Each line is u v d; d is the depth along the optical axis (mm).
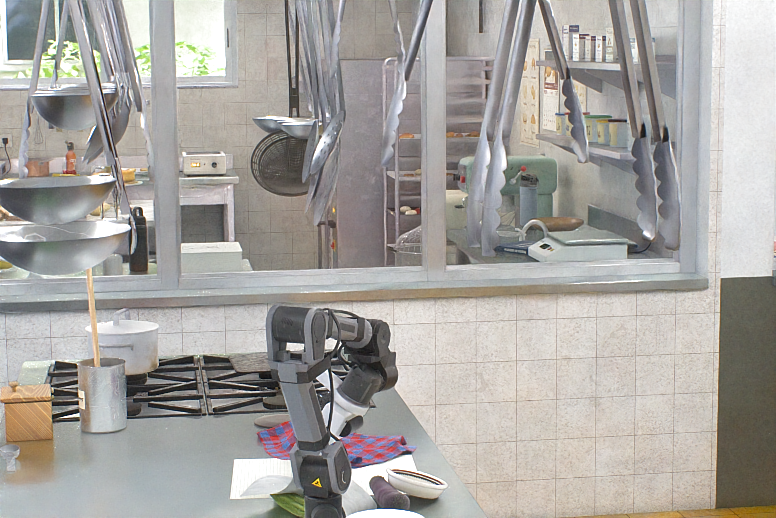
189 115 10422
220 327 5381
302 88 9634
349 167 9311
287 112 10523
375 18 10529
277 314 2484
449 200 8215
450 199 8217
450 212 8220
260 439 3307
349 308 5445
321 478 2582
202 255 5692
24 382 3905
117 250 7504
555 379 5602
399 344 5492
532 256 6124
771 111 5590
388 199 9376
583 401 5631
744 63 5548
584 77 7024
